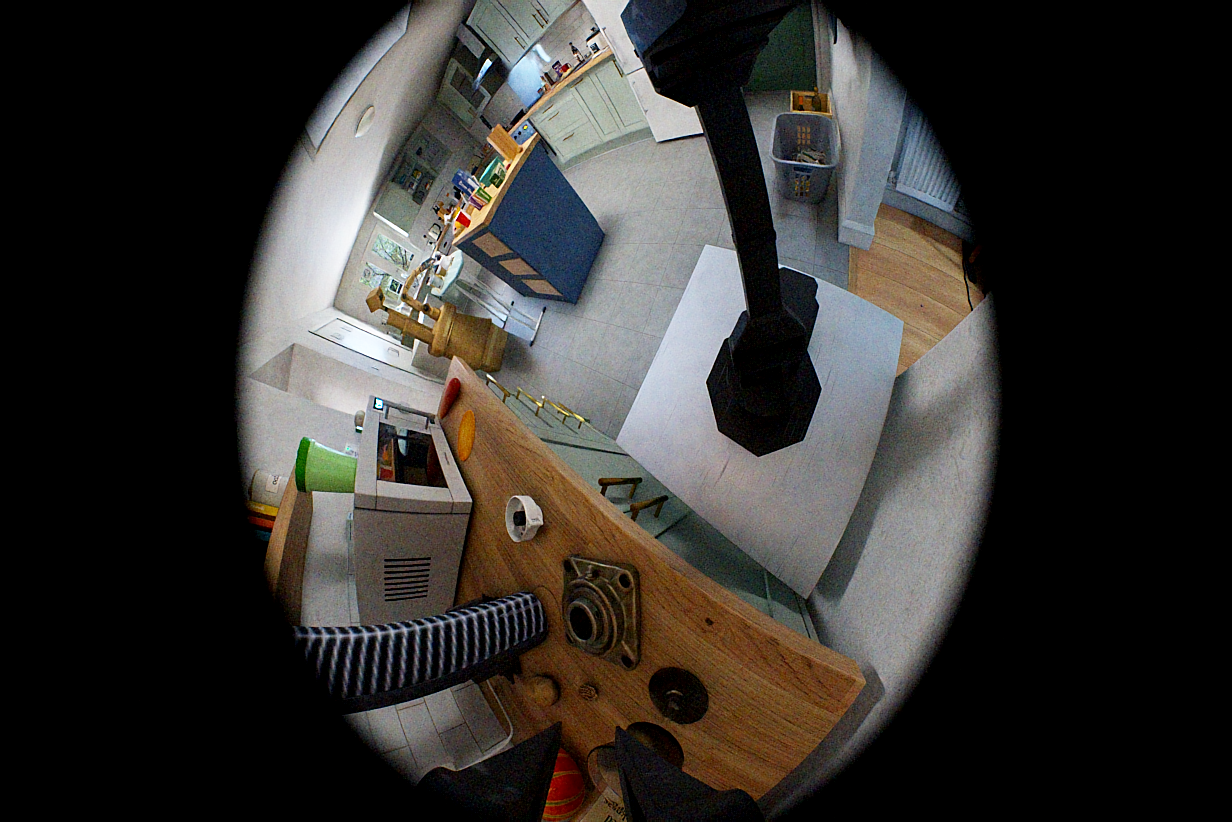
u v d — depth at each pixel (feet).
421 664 0.430
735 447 1.267
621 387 4.642
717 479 1.284
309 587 0.666
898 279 2.063
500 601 0.895
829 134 2.399
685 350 1.572
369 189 5.603
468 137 9.414
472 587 1.378
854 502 0.828
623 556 0.844
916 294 1.843
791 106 2.800
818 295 1.127
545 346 6.342
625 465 2.714
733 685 0.505
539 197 4.273
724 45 0.241
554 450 1.923
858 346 0.947
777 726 0.367
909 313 1.929
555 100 5.556
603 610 0.730
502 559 1.233
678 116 4.665
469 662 0.572
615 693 0.697
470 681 1.163
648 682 0.652
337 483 0.964
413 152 7.001
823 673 0.363
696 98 0.395
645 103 4.655
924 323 1.744
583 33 4.075
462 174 3.729
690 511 2.043
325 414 2.281
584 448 2.490
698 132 4.856
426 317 8.382
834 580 0.911
